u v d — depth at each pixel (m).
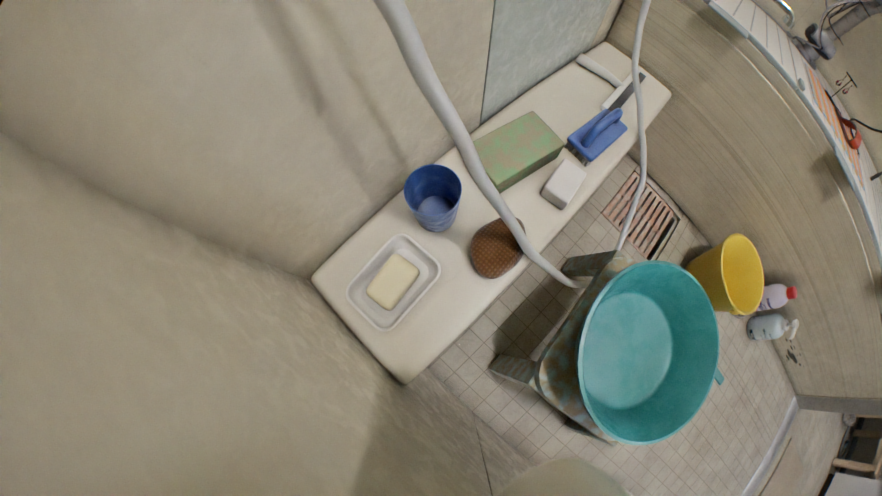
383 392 0.321
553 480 0.066
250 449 0.101
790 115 0.282
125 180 0.109
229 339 0.154
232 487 0.074
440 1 0.205
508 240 0.394
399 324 0.407
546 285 0.720
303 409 0.169
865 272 0.218
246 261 0.268
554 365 0.442
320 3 0.137
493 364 0.662
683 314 0.412
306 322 0.297
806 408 0.538
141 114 0.095
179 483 0.054
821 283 0.381
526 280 0.723
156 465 0.050
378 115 0.285
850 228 0.241
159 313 0.106
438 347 0.402
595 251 0.739
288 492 0.097
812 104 0.226
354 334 0.419
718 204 0.622
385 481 0.168
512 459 0.509
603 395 0.424
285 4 0.120
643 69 0.529
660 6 0.367
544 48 0.410
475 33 0.276
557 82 0.504
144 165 0.118
